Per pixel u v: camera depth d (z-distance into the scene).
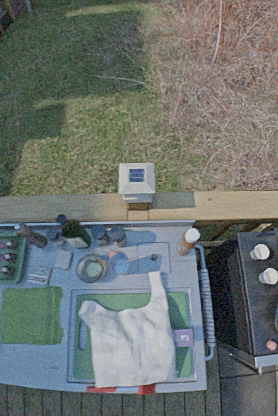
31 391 1.389
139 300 0.801
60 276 0.843
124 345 0.682
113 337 0.691
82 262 0.838
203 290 0.899
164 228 0.913
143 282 0.832
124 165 0.797
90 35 3.658
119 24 3.732
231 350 0.991
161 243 0.890
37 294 0.807
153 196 0.971
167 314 0.733
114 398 1.383
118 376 0.670
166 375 0.666
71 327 0.782
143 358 0.665
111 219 0.931
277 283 0.866
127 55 3.341
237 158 2.551
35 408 1.341
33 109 2.924
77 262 0.863
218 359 1.476
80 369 0.712
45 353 0.736
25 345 0.745
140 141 2.657
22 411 1.325
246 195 0.968
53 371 0.713
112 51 3.397
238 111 2.644
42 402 1.363
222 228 1.239
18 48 3.598
